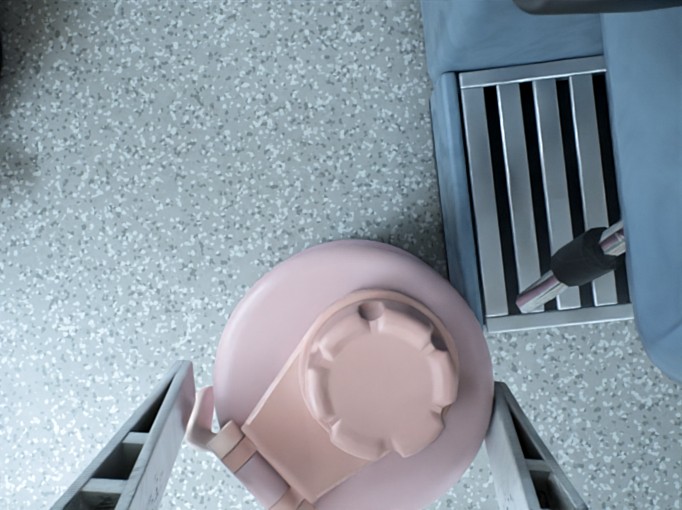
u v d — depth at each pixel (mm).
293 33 334
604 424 326
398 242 331
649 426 325
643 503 324
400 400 108
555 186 275
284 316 132
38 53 339
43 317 337
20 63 339
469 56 260
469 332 131
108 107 337
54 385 336
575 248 158
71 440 336
